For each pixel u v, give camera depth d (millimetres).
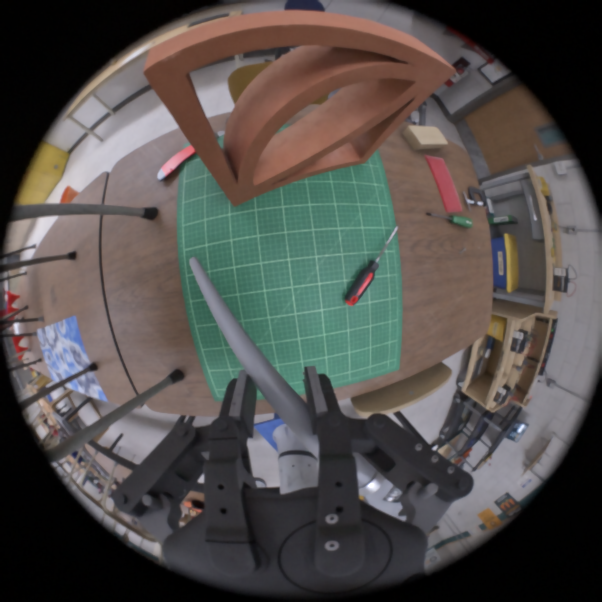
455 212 368
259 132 135
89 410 891
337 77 76
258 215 307
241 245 311
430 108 993
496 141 635
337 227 329
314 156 232
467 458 1121
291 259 326
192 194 281
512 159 571
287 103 103
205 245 300
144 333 303
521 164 491
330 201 321
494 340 1207
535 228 465
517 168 542
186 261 299
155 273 293
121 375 301
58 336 223
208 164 148
